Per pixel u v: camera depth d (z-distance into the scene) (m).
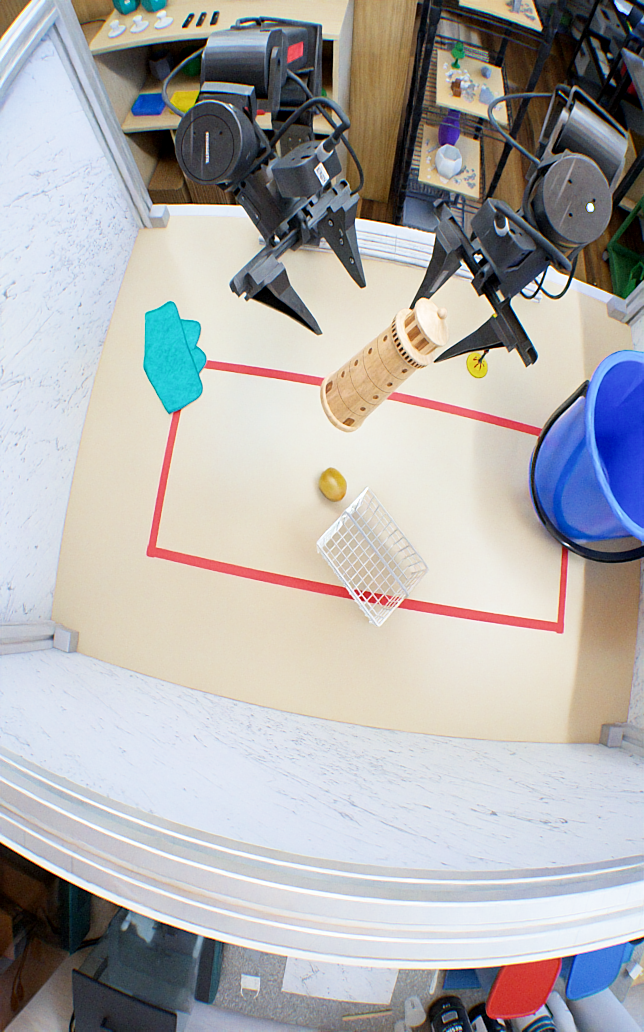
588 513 0.624
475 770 0.574
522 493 0.807
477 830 0.386
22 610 0.691
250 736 0.591
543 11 2.109
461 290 0.871
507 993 0.534
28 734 0.377
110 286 0.850
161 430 0.839
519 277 0.352
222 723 0.619
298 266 0.885
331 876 0.235
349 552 0.798
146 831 0.240
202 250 0.898
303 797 0.428
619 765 0.586
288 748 0.574
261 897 0.211
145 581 0.798
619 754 0.649
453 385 0.840
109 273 0.834
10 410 0.604
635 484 0.709
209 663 0.775
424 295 0.412
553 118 0.429
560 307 0.865
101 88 0.571
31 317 0.614
